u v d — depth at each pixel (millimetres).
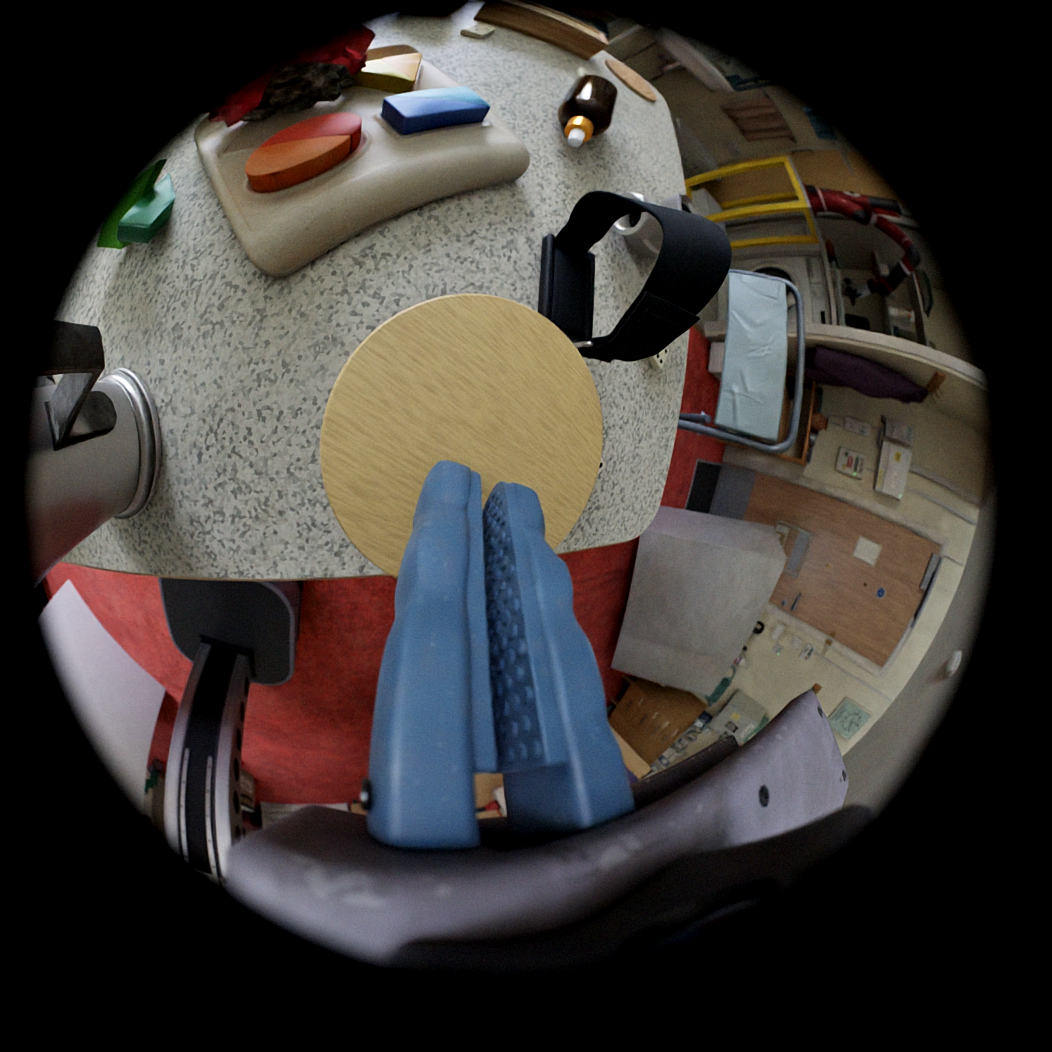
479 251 127
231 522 107
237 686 389
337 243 89
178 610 372
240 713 351
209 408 86
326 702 936
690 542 1167
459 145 78
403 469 87
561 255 137
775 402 405
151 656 422
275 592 525
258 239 59
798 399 377
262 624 518
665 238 62
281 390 105
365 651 969
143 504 66
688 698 1936
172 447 78
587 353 137
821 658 1027
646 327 93
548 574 56
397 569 96
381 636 986
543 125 98
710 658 1244
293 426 114
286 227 64
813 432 1215
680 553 1212
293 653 580
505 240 130
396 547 93
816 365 860
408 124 57
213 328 74
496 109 80
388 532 90
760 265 991
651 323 90
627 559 1612
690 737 1793
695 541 1150
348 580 864
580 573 1426
